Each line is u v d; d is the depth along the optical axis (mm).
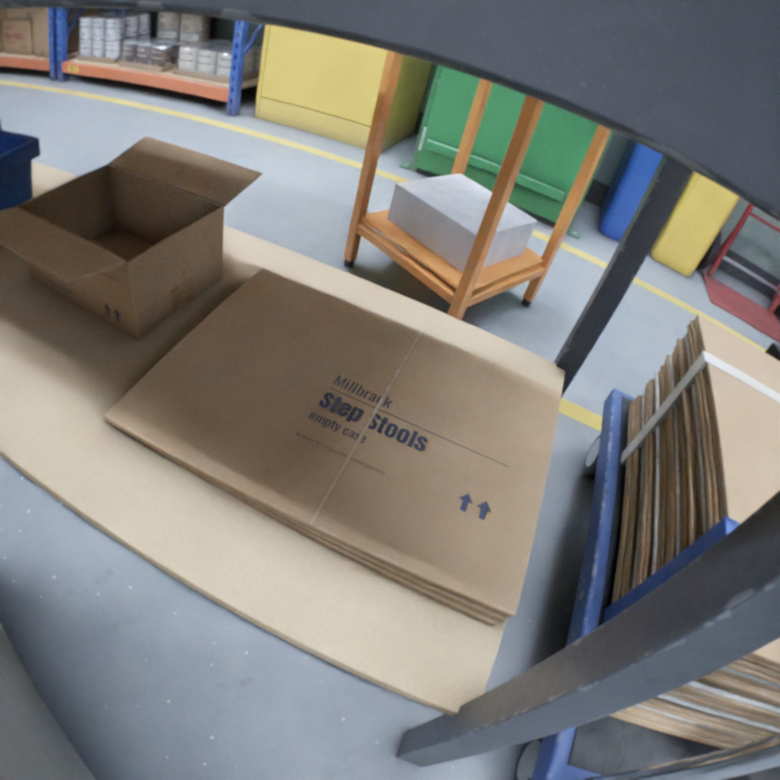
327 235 1411
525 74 84
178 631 642
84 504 514
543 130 1567
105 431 584
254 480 556
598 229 1909
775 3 54
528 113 778
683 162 82
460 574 528
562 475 981
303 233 1394
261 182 1574
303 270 890
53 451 547
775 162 73
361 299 864
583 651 277
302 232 1397
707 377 613
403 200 1162
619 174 1808
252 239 929
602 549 677
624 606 558
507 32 80
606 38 73
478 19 80
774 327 1763
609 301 738
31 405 581
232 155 1692
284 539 544
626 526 670
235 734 565
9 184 749
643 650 214
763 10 56
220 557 513
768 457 516
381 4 84
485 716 373
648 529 603
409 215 1168
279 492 552
